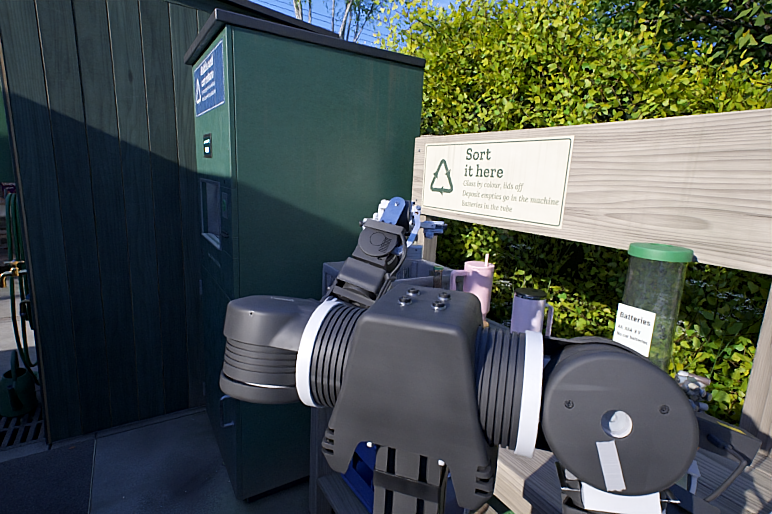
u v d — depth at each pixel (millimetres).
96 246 1969
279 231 1533
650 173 918
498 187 1283
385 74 1640
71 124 1840
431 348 324
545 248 2028
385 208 715
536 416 312
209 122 1655
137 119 1960
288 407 1694
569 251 2245
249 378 386
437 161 1521
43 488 1763
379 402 346
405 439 345
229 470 1751
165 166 2054
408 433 343
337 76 1539
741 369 1466
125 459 1941
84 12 1798
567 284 2175
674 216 884
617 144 973
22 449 1988
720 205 818
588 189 1039
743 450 438
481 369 332
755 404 813
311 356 369
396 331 331
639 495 296
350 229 1688
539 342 341
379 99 1647
